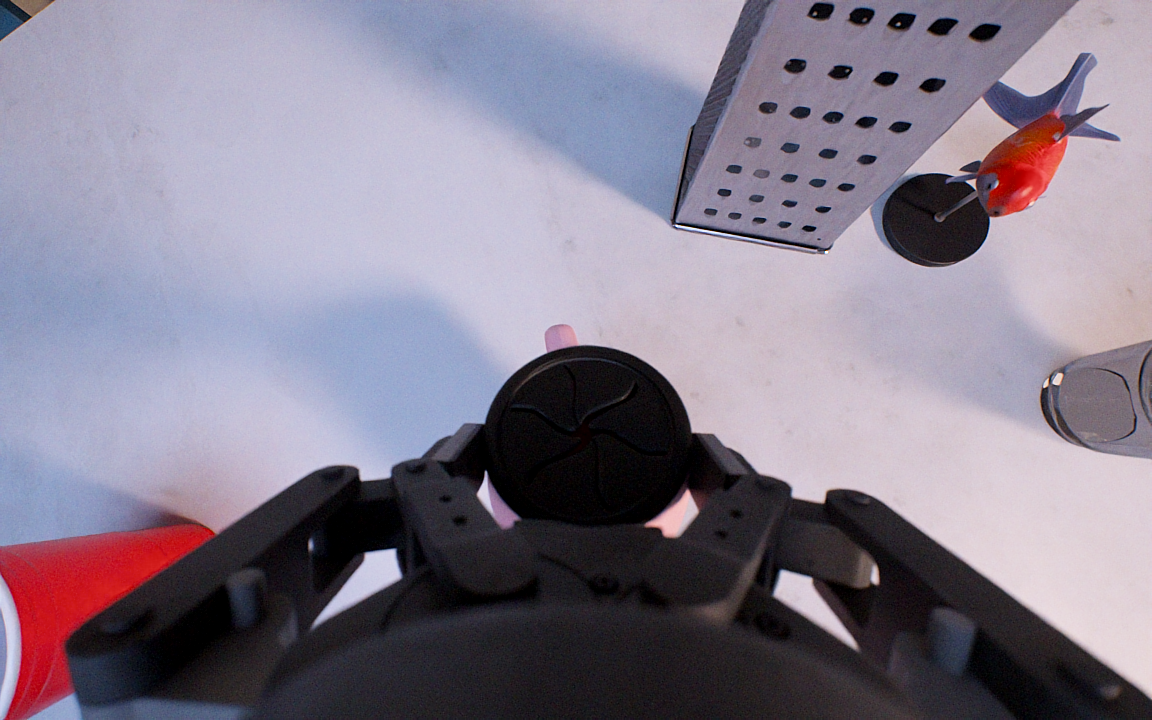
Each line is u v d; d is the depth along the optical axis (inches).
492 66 12.26
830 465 10.24
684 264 11.12
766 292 10.89
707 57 11.86
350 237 11.84
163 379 11.64
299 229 11.97
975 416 10.17
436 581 2.78
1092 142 10.86
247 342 11.62
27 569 7.14
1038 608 9.55
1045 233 10.63
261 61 12.79
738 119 7.53
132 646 2.18
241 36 12.95
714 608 2.18
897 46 5.79
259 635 2.63
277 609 2.84
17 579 6.89
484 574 2.34
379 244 11.75
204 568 2.77
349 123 12.32
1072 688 2.11
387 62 12.50
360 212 11.92
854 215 9.30
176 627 2.35
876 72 6.20
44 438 11.64
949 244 10.51
